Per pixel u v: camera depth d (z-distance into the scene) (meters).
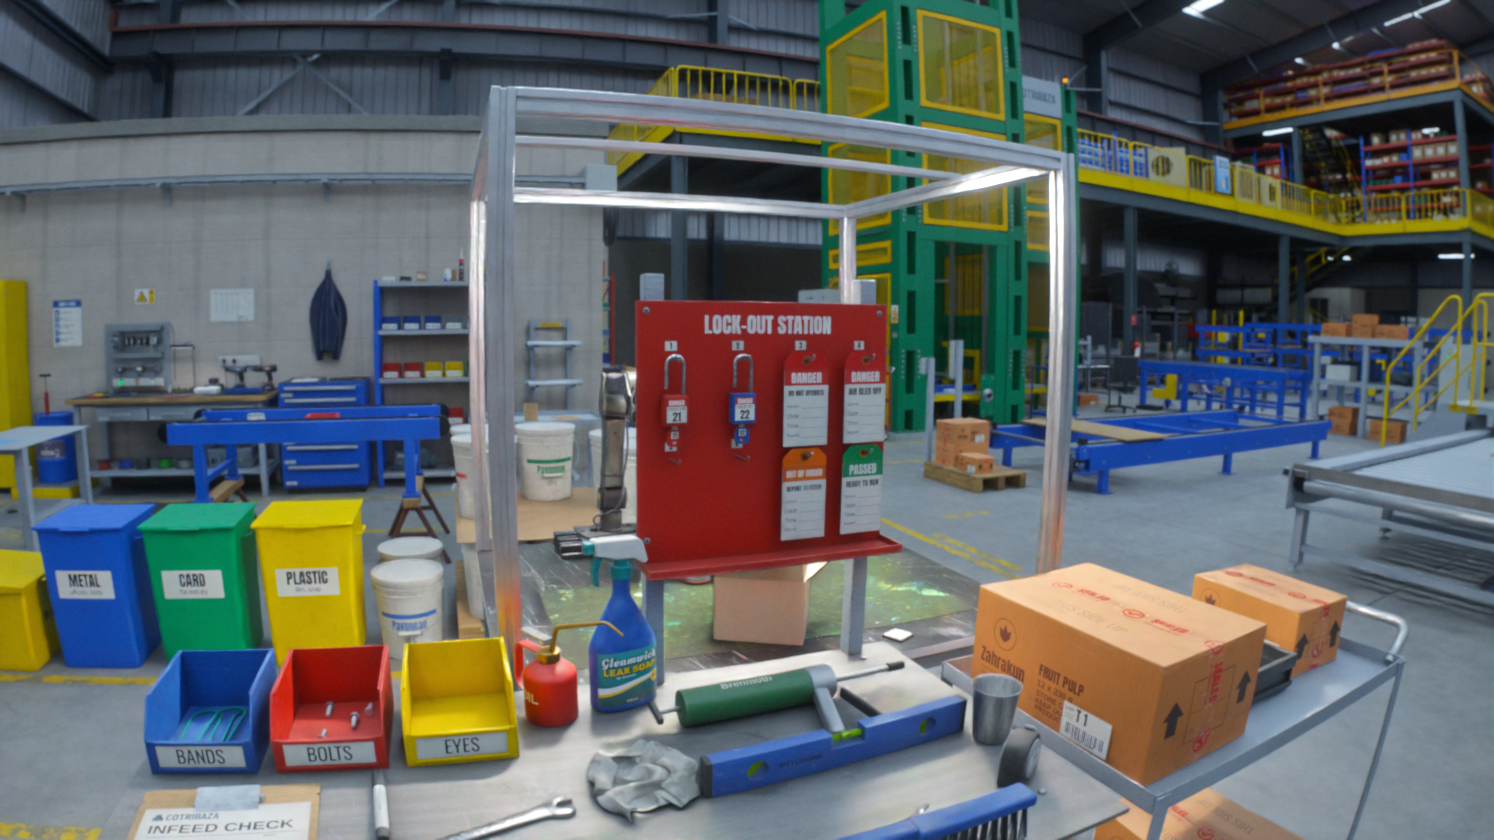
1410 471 3.684
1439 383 7.411
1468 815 1.449
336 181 6.346
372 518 5.348
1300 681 1.146
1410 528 3.035
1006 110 10.034
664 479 1.148
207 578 2.739
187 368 6.119
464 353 6.888
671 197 2.227
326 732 0.952
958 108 9.787
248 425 3.960
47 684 2.399
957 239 9.926
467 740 0.929
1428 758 1.781
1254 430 6.768
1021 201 10.214
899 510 5.738
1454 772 1.664
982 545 4.748
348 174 6.194
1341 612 1.193
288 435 4.035
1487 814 1.420
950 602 1.722
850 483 1.219
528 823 0.807
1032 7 19.233
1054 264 1.538
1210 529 4.806
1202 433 6.502
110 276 5.824
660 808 0.848
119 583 2.623
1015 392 10.421
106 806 1.762
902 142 1.370
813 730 1.033
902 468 7.420
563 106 1.178
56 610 2.539
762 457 1.194
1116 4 18.575
